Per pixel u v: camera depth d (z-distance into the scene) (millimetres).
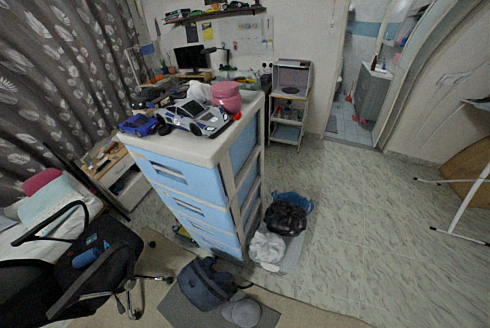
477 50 999
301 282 1062
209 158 378
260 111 637
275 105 2146
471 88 1108
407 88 1358
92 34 1363
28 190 1099
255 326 878
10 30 1016
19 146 1153
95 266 556
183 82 635
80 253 773
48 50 1140
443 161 1539
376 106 2061
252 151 727
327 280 1043
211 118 441
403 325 775
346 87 3209
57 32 1164
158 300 1012
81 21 1243
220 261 1225
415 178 1536
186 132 457
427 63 1121
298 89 1686
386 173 1674
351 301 906
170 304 990
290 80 1729
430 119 1356
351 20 2313
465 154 1349
